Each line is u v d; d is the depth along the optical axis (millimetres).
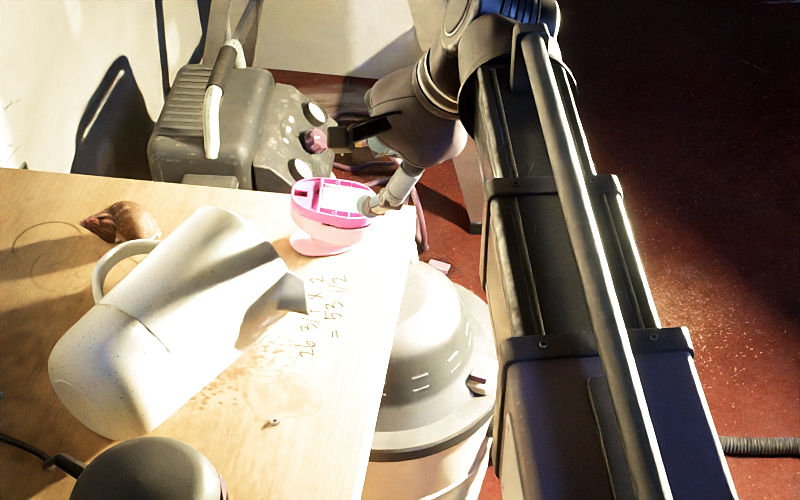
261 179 1867
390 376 1511
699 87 2960
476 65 733
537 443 487
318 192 1092
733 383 2188
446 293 1585
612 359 490
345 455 919
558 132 609
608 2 3246
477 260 2372
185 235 923
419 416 1544
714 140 2788
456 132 911
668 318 2303
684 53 3080
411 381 1525
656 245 2469
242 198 1143
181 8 2357
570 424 497
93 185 1134
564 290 571
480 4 785
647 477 444
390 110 896
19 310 998
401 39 2753
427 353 1520
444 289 1589
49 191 1120
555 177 589
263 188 1880
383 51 2778
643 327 558
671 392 517
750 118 2877
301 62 2805
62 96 1806
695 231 2518
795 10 3331
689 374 526
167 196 1133
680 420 505
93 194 1124
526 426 494
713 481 482
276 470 901
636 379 484
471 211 2395
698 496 475
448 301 1575
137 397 848
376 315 1041
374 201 974
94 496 696
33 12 1671
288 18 2720
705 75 3007
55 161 1804
